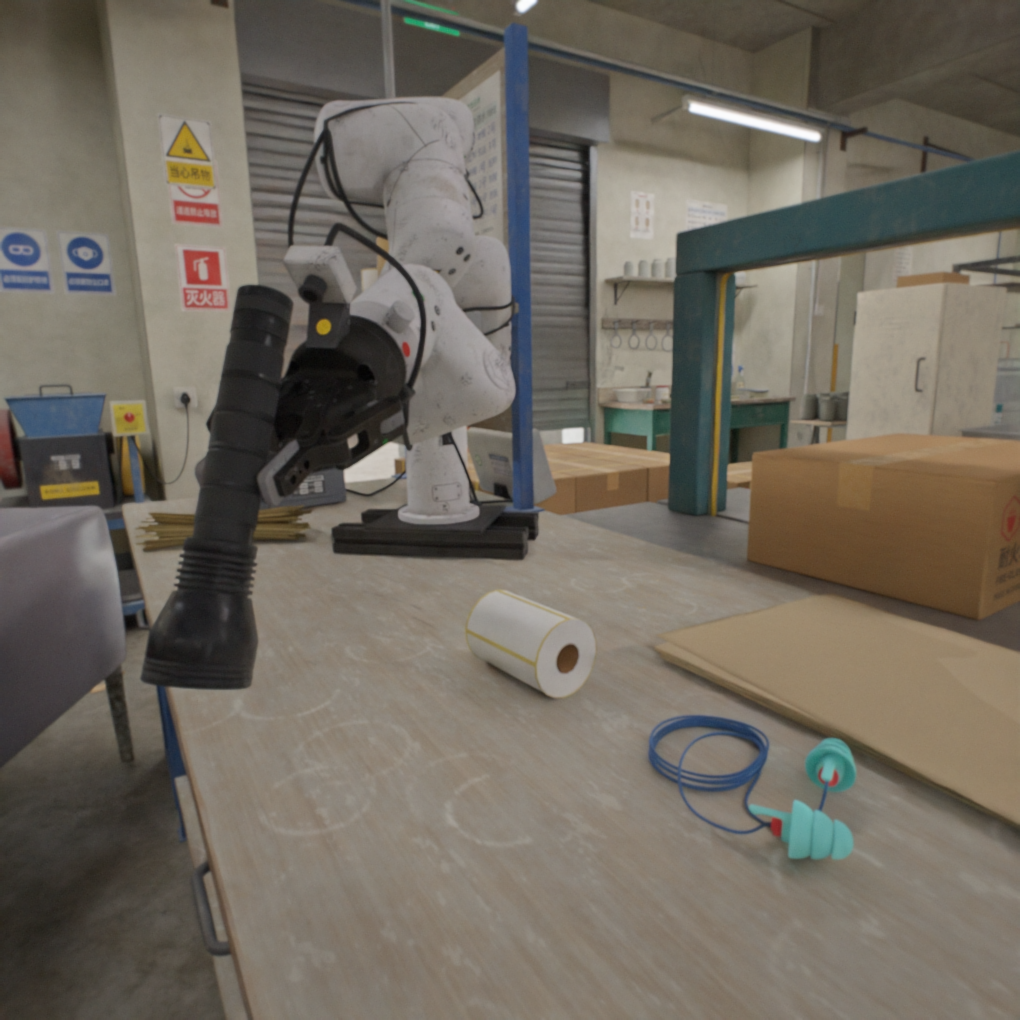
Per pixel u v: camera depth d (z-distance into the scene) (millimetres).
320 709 571
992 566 781
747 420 4833
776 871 380
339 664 657
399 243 637
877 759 479
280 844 409
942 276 2388
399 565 983
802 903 357
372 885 375
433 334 567
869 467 867
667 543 1152
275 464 395
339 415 450
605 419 4769
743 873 379
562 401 4532
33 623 1459
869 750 482
